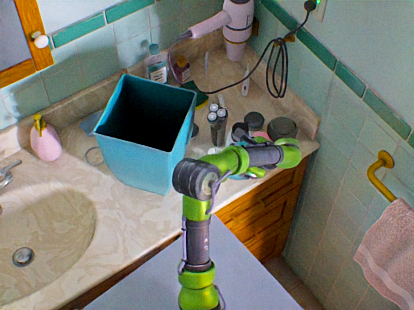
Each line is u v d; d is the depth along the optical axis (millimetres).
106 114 1578
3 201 1752
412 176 1560
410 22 1320
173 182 1234
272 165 1522
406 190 1610
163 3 1766
